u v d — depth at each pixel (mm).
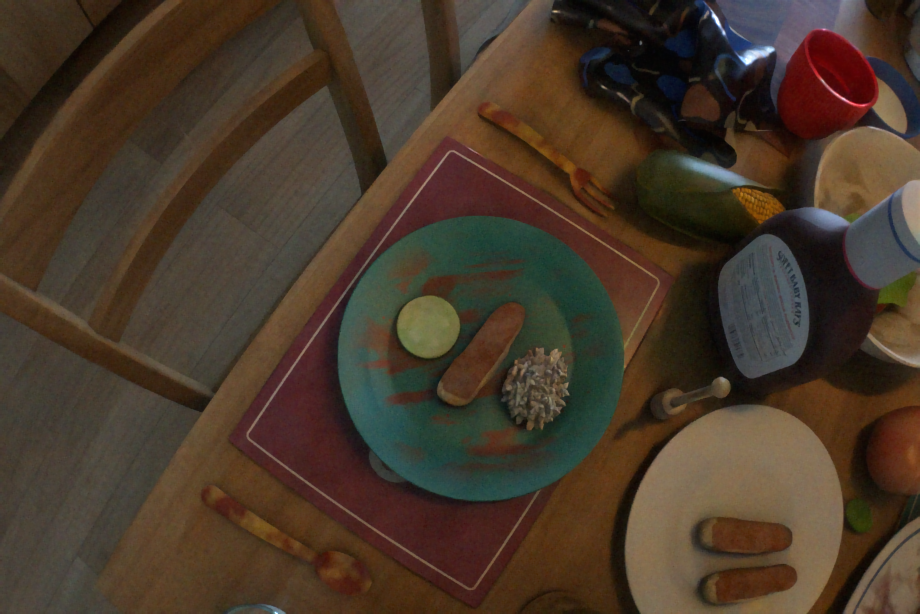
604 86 486
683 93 501
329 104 1349
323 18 517
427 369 435
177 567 401
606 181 491
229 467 424
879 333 446
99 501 1104
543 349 430
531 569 412
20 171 354
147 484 1120
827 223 319
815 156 510
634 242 478
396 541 411
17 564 1047
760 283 373
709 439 424
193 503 415
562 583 410
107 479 1117
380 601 403
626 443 437
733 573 389
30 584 1038
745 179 436
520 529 415
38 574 1047
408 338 434
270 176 1299
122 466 1127
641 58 494
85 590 1049
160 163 1303
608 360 431
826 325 314
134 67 399
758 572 388
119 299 504
